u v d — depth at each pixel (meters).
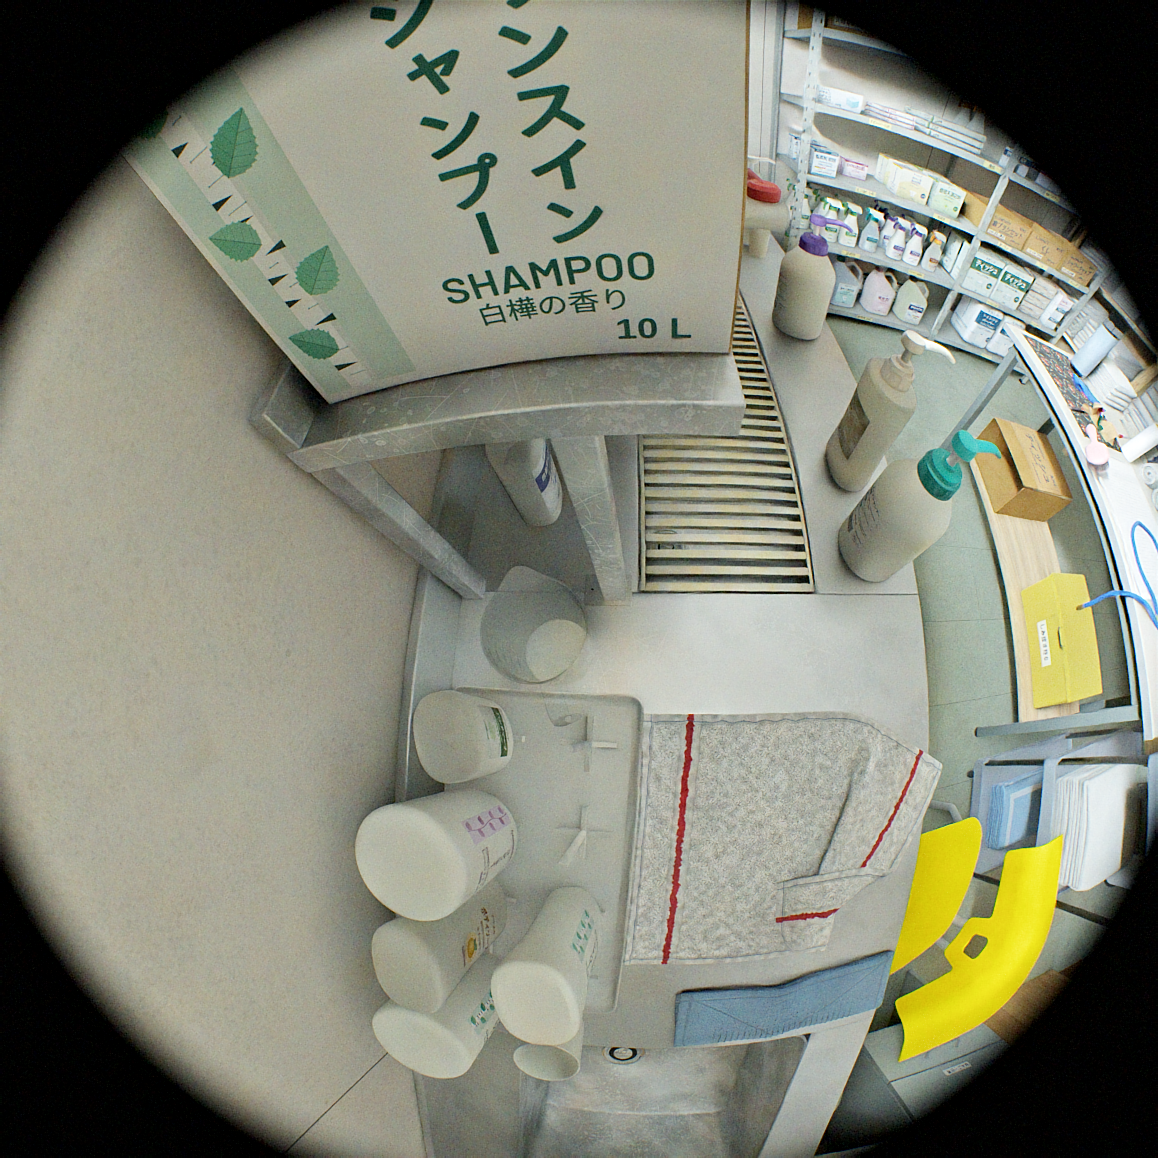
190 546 0.166
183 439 0.151
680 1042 0.281
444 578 0.442
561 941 0.241
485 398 0.199
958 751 0.974
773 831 0.370
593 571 0.499
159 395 0.126
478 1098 0.272
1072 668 0.593
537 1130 0.300
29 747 0.056
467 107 0.068
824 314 0.508
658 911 0.362
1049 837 0.427
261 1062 0.096
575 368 0.195
